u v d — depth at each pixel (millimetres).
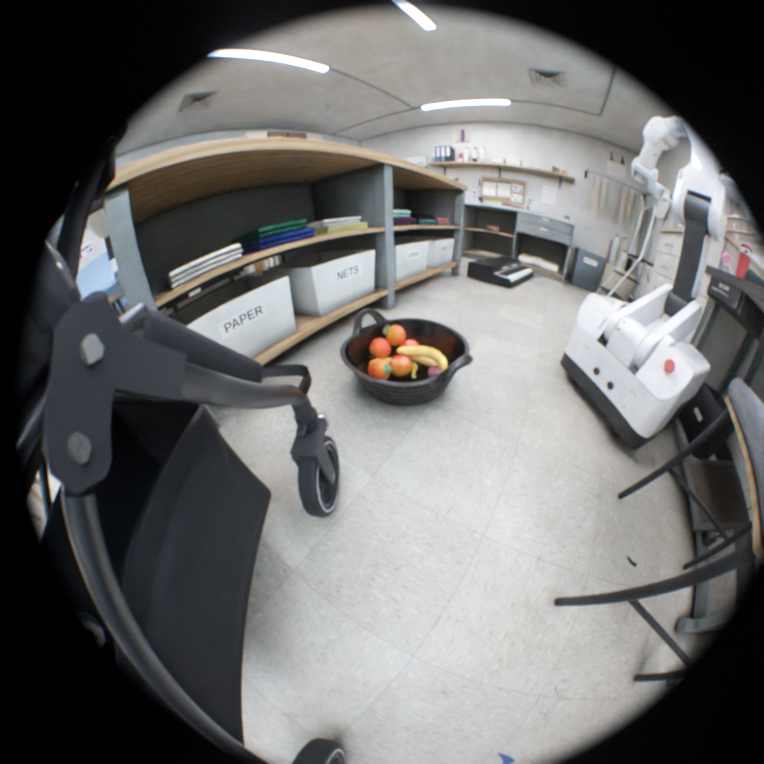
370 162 732
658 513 374
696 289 319
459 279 1916
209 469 189
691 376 302
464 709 152
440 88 970
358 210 1016
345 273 981
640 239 1562
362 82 826
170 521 122
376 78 786
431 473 571
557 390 802
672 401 364
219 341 605
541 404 746
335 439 648
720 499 201
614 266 1908
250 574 222
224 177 426
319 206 1098
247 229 832
